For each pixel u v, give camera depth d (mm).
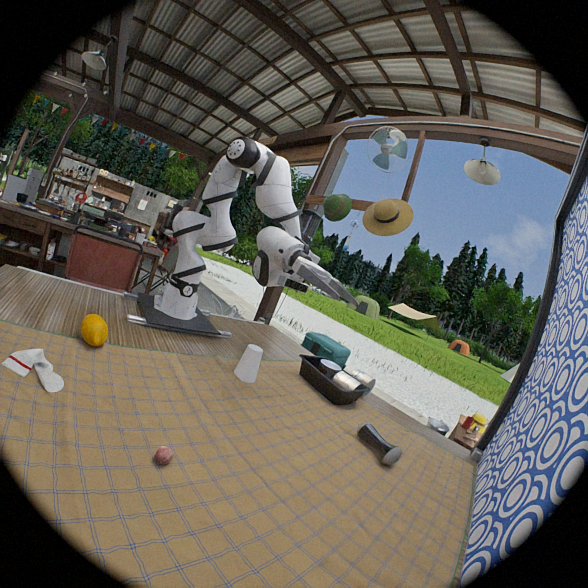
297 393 728
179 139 4016
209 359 707
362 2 941
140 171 40646
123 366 450
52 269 1682
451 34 765
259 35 1683
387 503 332
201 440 369
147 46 1699
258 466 363
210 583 115
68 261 1082
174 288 826
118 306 720
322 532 243
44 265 1596
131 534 132
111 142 34641
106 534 113
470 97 1221
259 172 680
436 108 1926
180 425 381
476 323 38650
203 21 1464
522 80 762
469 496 353
